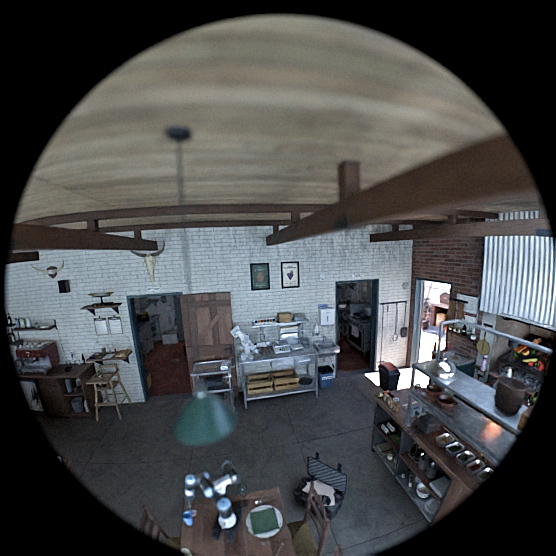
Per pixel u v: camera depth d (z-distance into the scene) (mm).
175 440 3427
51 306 3805
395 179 868
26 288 3652
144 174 1291
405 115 782
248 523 1574
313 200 2310
